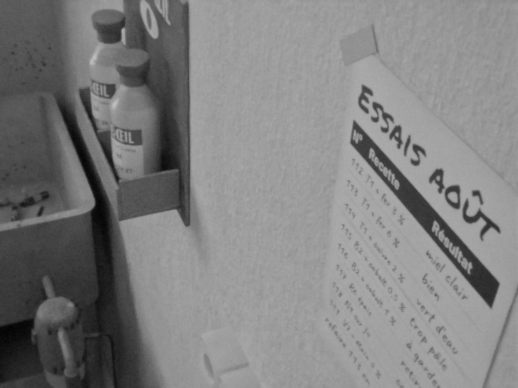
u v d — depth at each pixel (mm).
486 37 436
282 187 769
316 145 675
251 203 865
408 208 551
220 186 961
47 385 2062
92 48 1597
